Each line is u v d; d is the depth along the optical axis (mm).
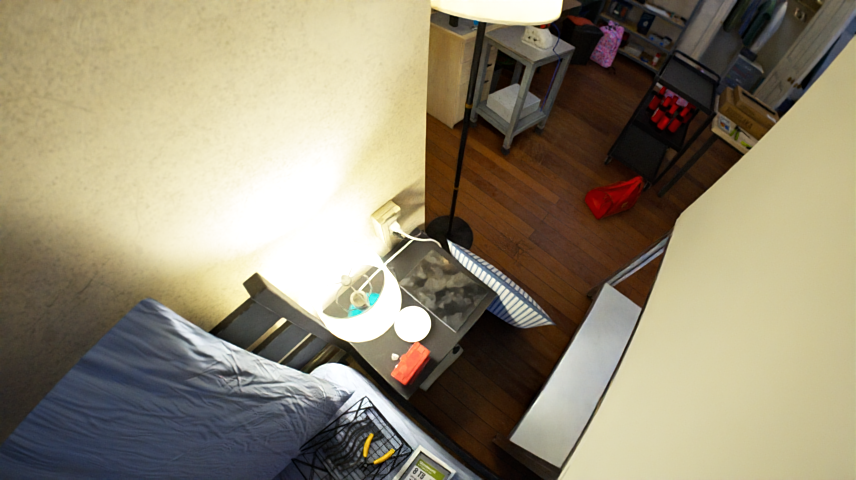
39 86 133
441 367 1186
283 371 474
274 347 571
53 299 205
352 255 706
